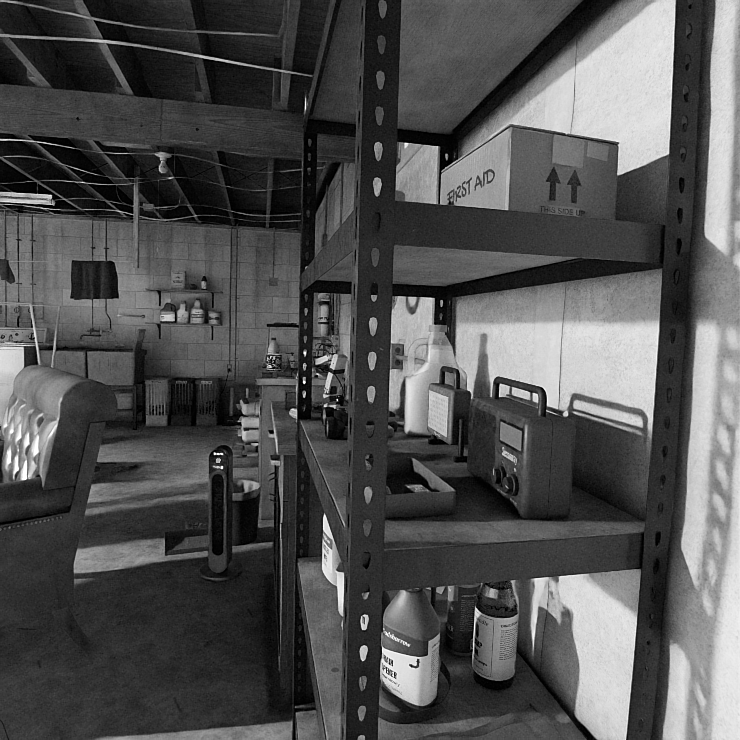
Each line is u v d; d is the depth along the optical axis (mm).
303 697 1540
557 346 980
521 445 726
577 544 668
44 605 1743
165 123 2846
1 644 1904
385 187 576
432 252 867
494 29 959
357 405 588
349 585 602
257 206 6456
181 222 6367
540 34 969
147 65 2937
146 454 4788
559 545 662
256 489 2905
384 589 616
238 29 2557
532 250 624
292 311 6720
